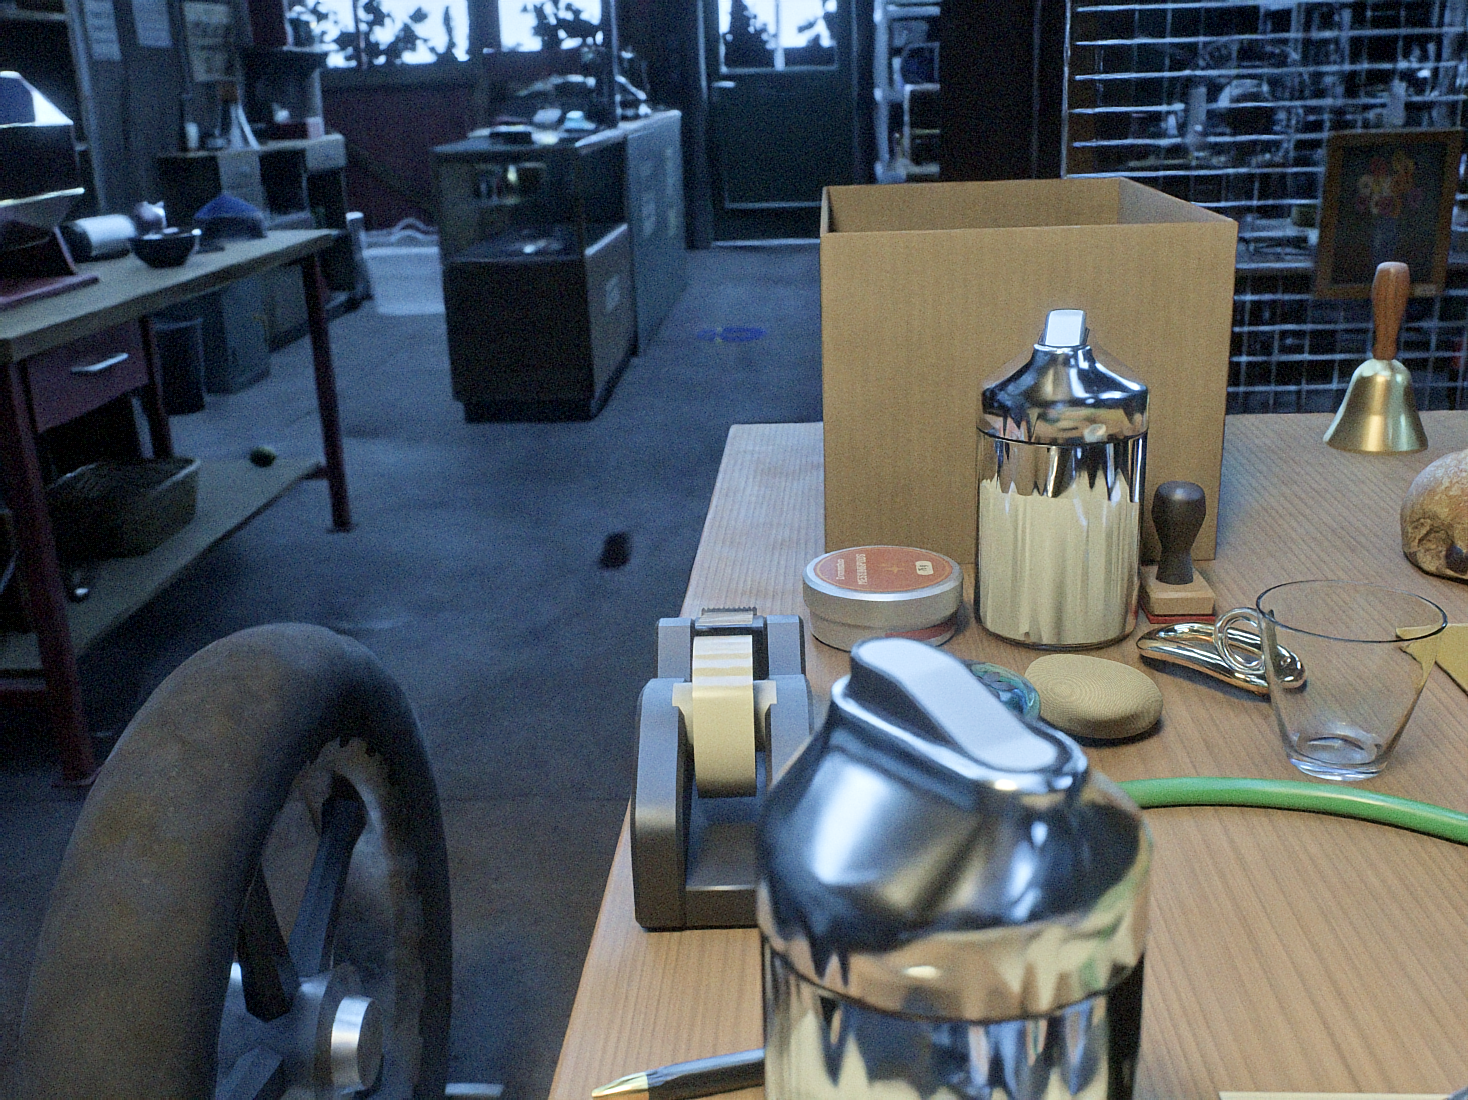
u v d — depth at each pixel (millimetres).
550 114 5998
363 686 1080
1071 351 624
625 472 4406
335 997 1039
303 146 6871
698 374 5777
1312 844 498
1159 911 462
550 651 3061
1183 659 618
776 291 7823
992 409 645
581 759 2574
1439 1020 406
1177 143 5074
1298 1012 411
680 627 569
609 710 2768
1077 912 253
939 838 257
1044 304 741
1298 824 511
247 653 976
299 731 951
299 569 3639
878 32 8721
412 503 4168
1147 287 735
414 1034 1253
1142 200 930
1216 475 763
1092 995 260
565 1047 410
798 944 268
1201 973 430
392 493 4277
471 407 5082
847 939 258
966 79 3134
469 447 4774
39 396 2419
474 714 2773
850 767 280
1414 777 540
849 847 265
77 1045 775
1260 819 515
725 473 980
